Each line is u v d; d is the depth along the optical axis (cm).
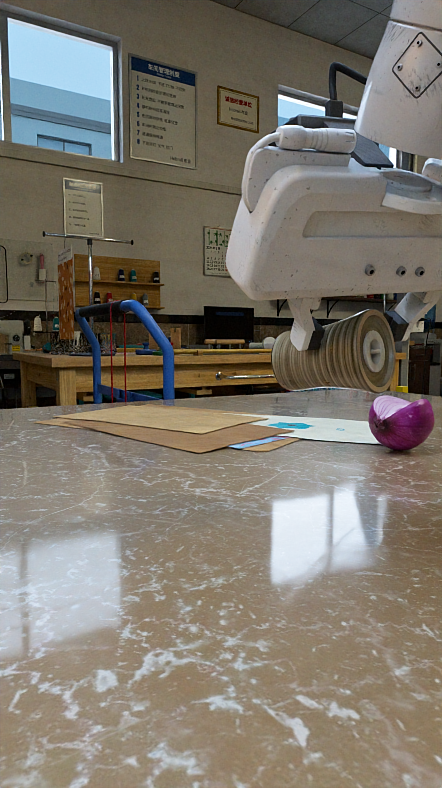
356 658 21.0
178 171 479.2
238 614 24.3
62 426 76.0
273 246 29.0
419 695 18.8
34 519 36.9
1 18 406.5
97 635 22.5
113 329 460.2
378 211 30.0
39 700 18.5
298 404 102.6
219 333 496.9
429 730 17.1
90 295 211.0
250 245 29.2
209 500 41.4
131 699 18.5
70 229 436.0
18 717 17.6
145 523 36.2
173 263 484.8
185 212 486.2
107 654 21.2
